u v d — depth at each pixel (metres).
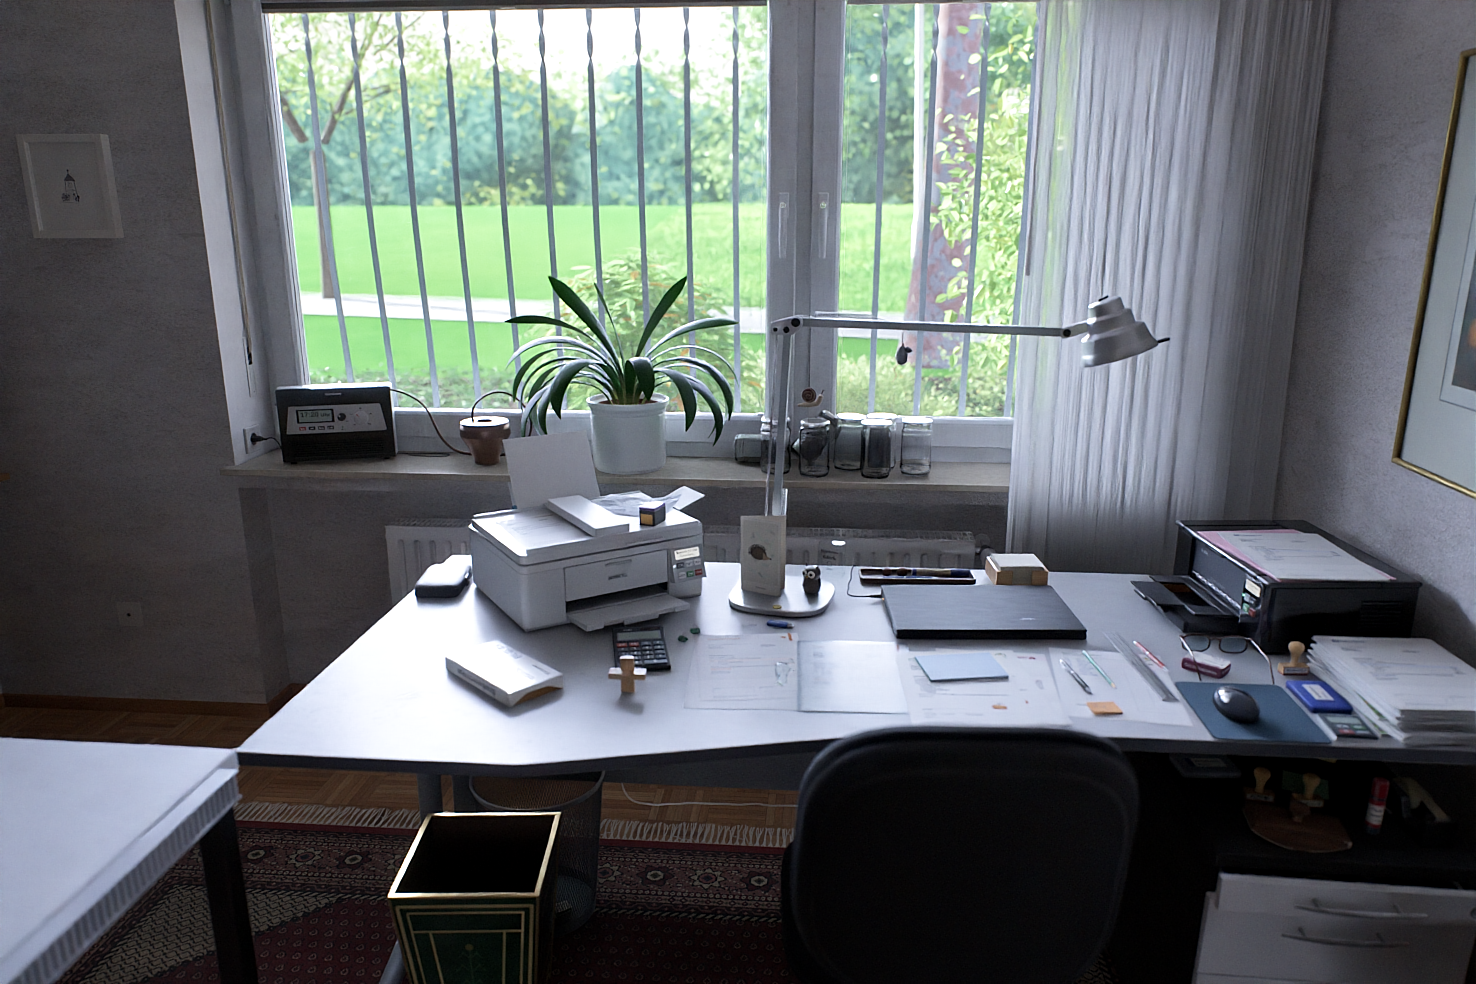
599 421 3.082
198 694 3.437
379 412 3.244
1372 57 2.335
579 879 2.356
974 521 3.220
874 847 1.275
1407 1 2.197
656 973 2.257
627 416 3.046
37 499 3.300
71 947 1.172
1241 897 1.695
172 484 3.247
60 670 3.458
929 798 1.218
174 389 3.164
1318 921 1.734
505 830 2.180
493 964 1.973
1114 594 2.374
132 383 3.170
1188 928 1.826
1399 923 1.722
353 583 3.454
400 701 1.853
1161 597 2.210
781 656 2.039
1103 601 2.331
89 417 3.211
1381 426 2.261
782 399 2.278
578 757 1.663
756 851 2.686
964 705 1.832
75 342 3.151
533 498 2.452
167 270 3.068
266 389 3.380
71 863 1.268
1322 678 1.929
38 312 3.136
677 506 2.418
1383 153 2.279
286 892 2.525
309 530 3.417
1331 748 1.702
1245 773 1.963
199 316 3.096
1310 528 2.355
